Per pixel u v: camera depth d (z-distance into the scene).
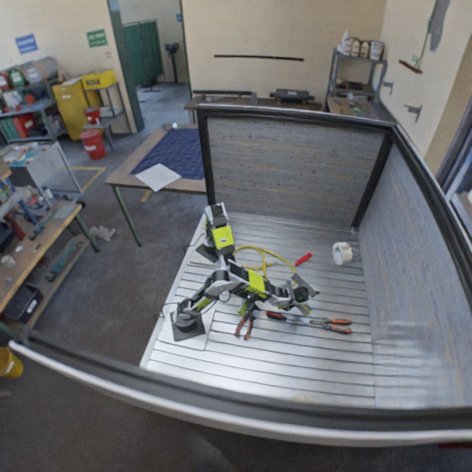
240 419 0.319
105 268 2.209
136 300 1.986
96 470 1.148
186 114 4.732
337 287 1.246
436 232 0.685
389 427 0.294
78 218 2.012
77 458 1.182
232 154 1.337
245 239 1.472
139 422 1.375
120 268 2.209
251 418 0.319
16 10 2.763
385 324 0.938
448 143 1.514
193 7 2.663
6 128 3.678
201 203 2.814
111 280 2.119
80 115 3.620
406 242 0.874
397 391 0.724
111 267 2.217
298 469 1.183
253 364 0.993
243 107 1.125
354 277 1.274
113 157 3.630
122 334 1.785
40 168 2.111
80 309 1.919
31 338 0.401
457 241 0.536
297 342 1.052
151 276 2.148
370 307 1.125
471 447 0.920
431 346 0.611
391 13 2.086
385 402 0.780
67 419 1.343
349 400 0.874
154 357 1.013
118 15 2.931
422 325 0.681
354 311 1.142
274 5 2.511
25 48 3.210
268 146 1.262
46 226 1.801
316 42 2.741
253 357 1.014
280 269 1.322
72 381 1.523
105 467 1.167
